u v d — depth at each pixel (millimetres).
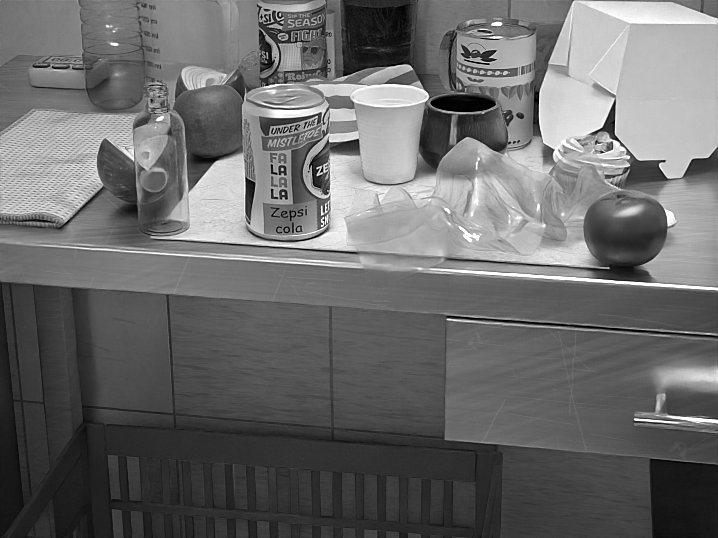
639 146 1415
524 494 1952
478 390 1290
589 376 1266
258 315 1929
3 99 1684
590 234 1229
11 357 2021
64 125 1579
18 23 1846
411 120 1398
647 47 1400
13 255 1317
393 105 1448
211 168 1467
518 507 1960
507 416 1294
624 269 1245
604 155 1355
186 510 1921
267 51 1623
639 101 1408
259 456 1876
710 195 1398
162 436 1886
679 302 1219
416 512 1991
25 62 1820
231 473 1893
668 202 1383
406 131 1401
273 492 1894
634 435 1278
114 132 1557
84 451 1898
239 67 1716
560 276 1234
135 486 2059
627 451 1284
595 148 1370
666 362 1248
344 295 1272
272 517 1905
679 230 1321
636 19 1407
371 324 1904
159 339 1969
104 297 1961
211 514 1917
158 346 1973
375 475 1983
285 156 1267
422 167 1465
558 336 1258
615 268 1247
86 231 1329
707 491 1578
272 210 1287
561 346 1261
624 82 1397
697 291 1213
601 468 1918
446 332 1276
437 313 1263
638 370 1256
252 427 1991
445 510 1865
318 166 1285
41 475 2081
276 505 1901
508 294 1244
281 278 1277
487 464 1831
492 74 1474
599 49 1422
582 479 1929
